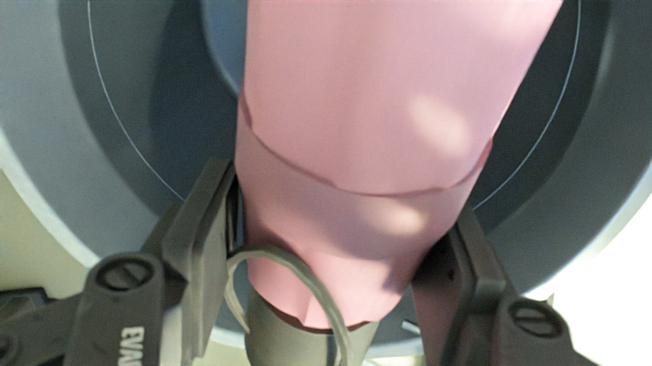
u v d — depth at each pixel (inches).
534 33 2.63
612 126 9.14
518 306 3.53
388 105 2.71
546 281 9.50
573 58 10.26
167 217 4.26
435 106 2.76
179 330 3.47
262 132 3.36
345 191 3.21
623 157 8.91
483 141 3.27
